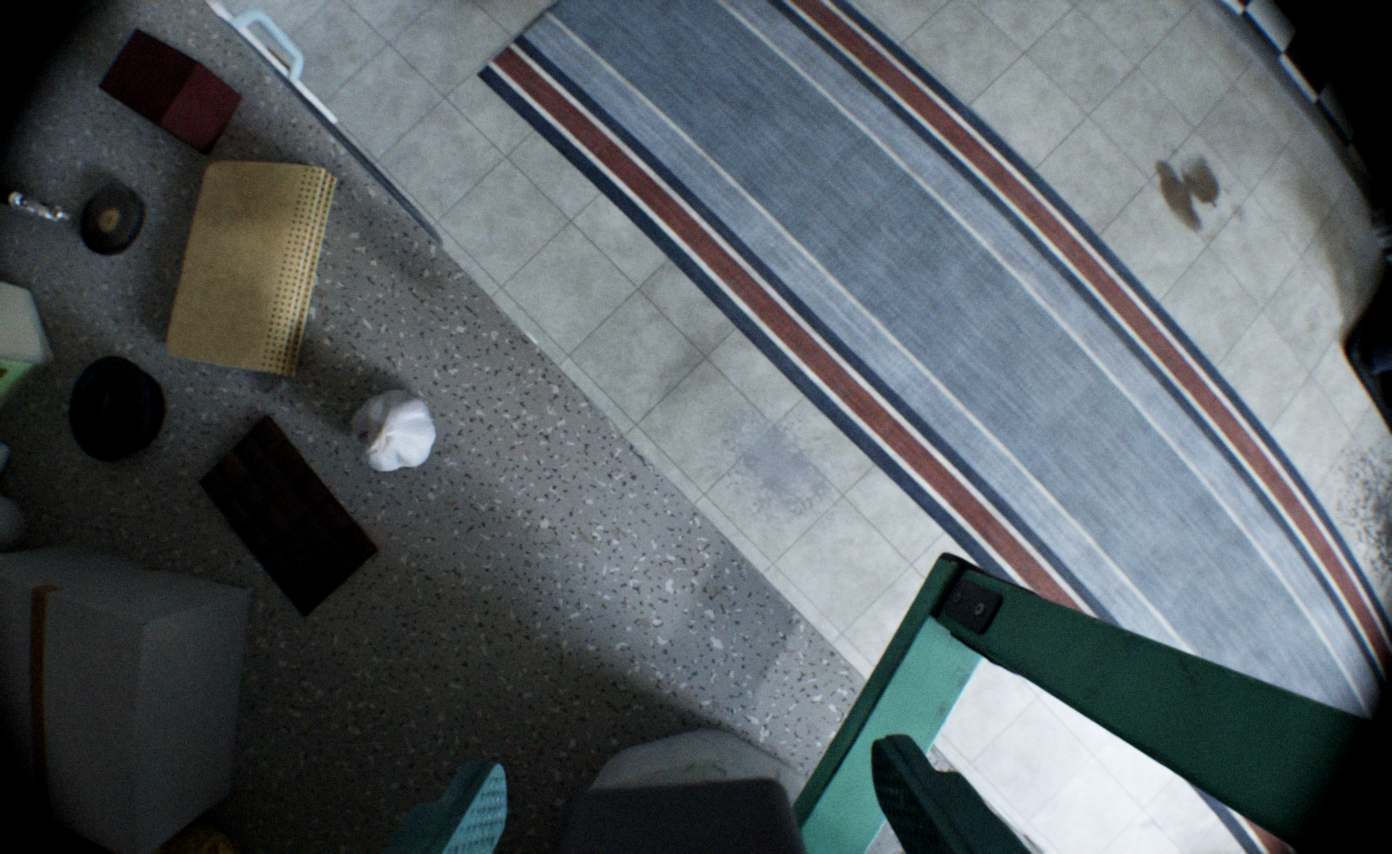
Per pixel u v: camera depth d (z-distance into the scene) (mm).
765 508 1315
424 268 423
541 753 415
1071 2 1344
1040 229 1326
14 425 421
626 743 415
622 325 1326
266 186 406
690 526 418
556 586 417
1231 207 1331
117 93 376
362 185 425
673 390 1322
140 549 419
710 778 368
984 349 1320
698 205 1328
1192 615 1303
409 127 1339
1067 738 1300
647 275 1329
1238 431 1313
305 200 405
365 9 1348
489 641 417
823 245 1325
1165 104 1337
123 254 425
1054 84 1339
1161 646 180
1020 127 1336
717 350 1324
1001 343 1320
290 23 1348
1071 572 1306
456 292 423
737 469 1318
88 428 405
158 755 335
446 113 1340
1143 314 1320
